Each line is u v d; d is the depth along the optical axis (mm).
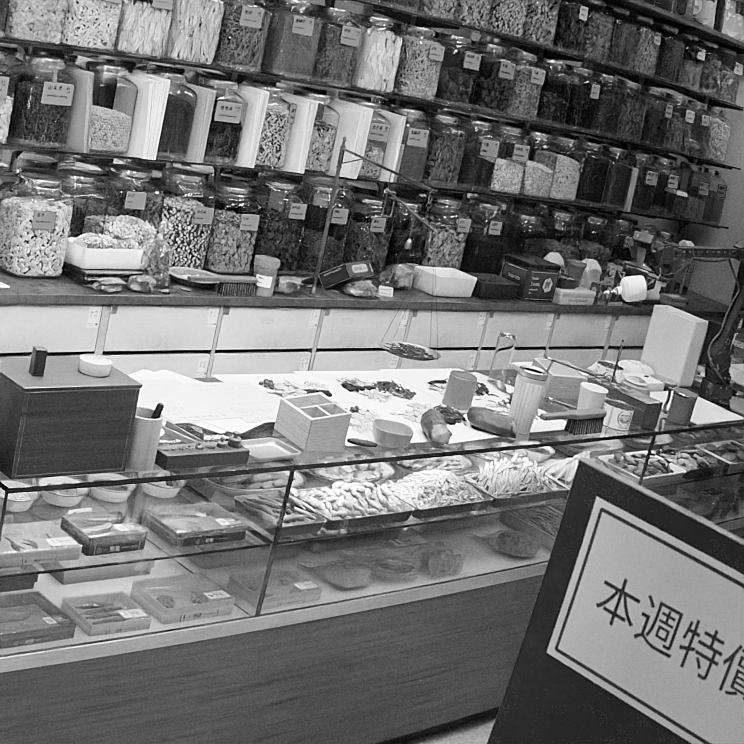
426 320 5404
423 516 3403
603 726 1426
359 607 3344
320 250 5001
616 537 1417
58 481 3195
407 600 3444
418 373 4015
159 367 4751
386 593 3395
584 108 5933
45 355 2685
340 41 5018
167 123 4742
